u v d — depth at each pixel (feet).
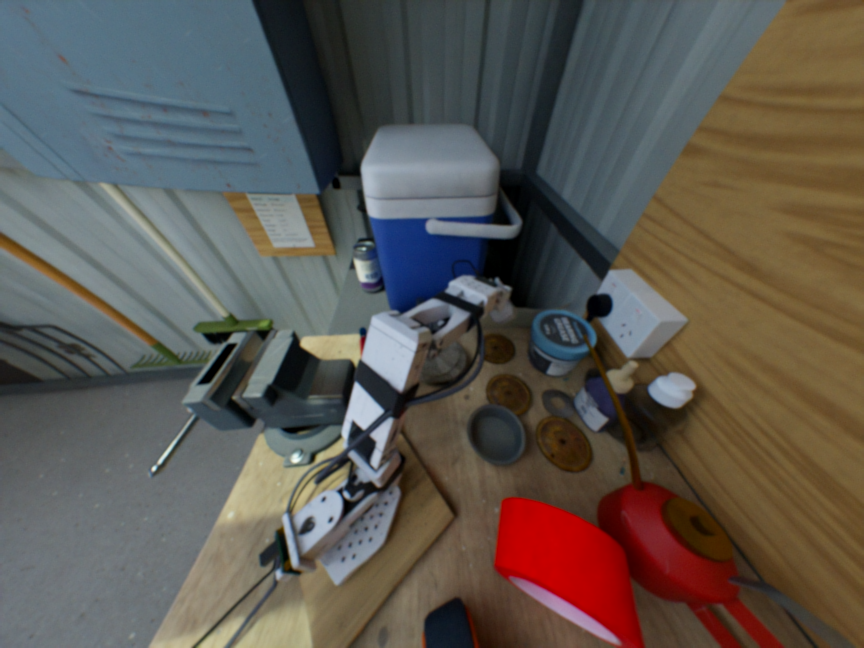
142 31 1.546
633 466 0.957
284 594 0.977
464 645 0.738
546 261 2.802
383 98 2.508
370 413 0.789
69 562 3.467
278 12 1.694
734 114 1.017
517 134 2.758
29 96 1.730
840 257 0.806
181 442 1.136
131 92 1.688
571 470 1.204
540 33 2.330
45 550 3.562
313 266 3.682
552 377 1.565
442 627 0.765
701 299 1.091
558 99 2.462
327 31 2.284
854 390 0.801
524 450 1.277
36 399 4.868
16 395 4.936
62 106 1.746
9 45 1.618
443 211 1.619
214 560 1.046
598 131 1.989
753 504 1.016
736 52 1.203
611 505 1.024
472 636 0.758
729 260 1.006
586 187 2.041
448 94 2.515
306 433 1.246
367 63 2.366
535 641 0.909
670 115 1.471
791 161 0.887
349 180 2.827
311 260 3.617
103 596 3.257
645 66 1.584
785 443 0.919
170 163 1.904
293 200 2.930
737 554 1.077
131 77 1.650
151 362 4.367
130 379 4.921
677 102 1.441
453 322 0.859
